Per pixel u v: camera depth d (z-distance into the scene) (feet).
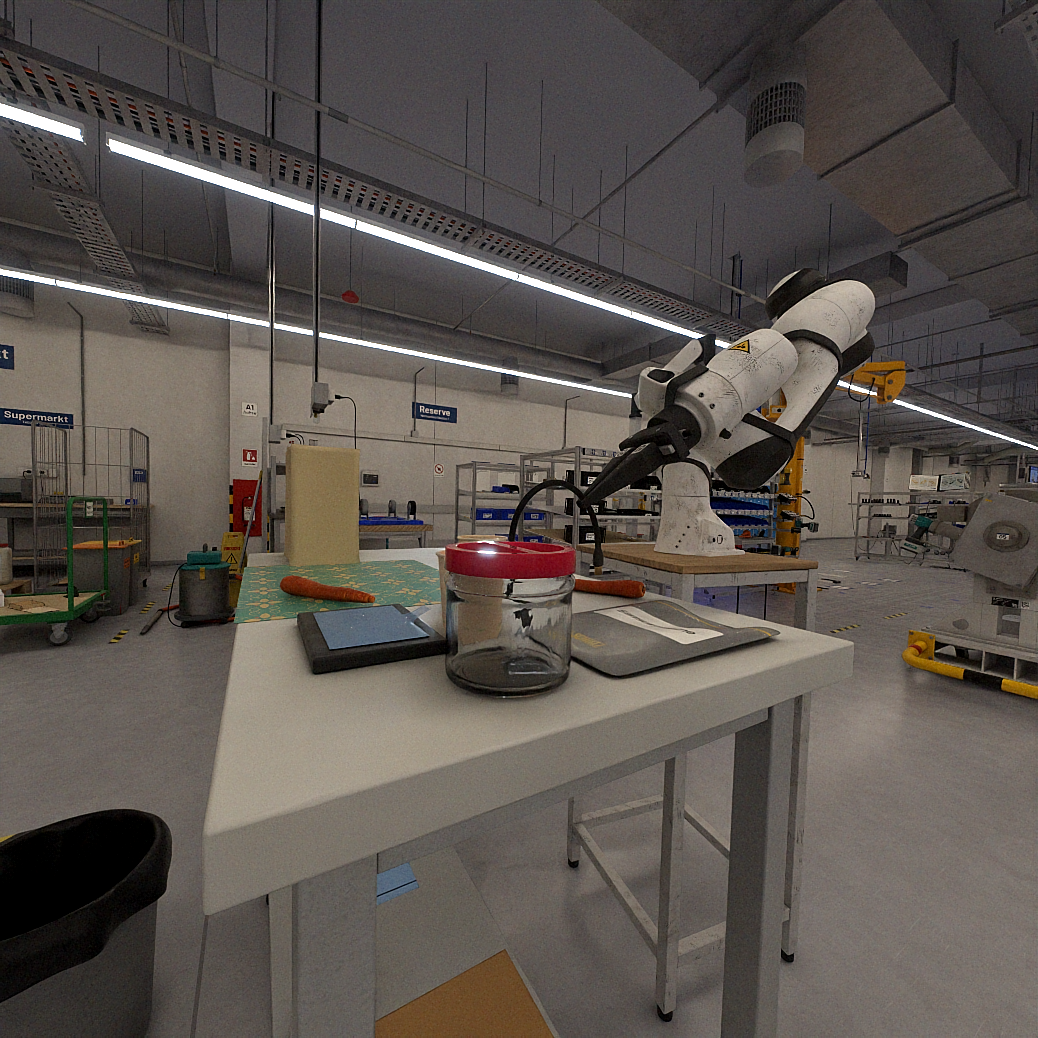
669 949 2.900
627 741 1.049
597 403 34.555
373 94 12.289
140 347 20.542
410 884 3.225
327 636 1.376
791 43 8.376
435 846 0.970
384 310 26.047
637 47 10.848
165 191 16.420
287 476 3.551
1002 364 32.940
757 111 8.685
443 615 1.556
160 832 2.889
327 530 3.215
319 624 1.505
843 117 10.076
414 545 27.582
